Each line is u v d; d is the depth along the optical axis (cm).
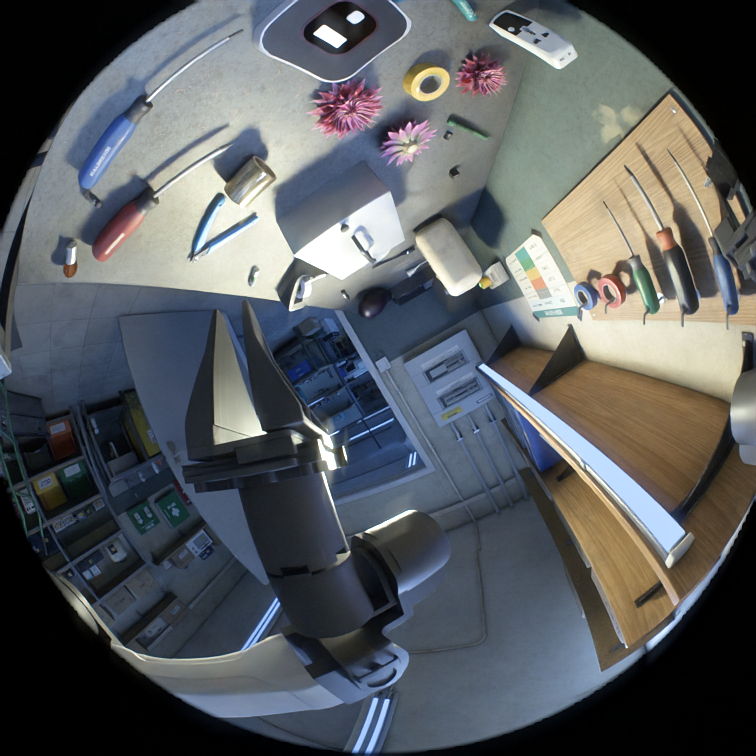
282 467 9.4
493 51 11.2
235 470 9.1
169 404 117.5
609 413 31.8
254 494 10.6
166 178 13.9
